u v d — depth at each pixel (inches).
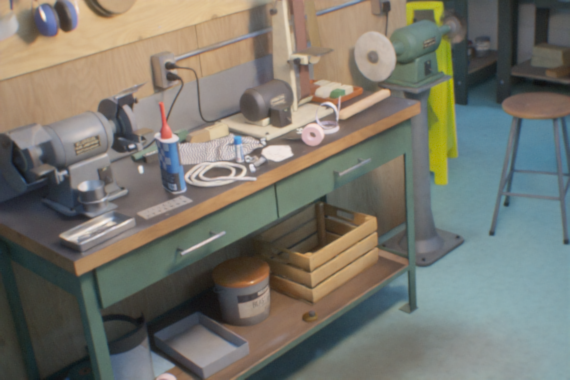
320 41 136.67
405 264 133.03
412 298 135.74
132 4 106.07
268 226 137.95
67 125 95.52
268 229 130.42
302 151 108.67
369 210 156.62
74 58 104.49
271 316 122.66
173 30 115.29
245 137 115.38
